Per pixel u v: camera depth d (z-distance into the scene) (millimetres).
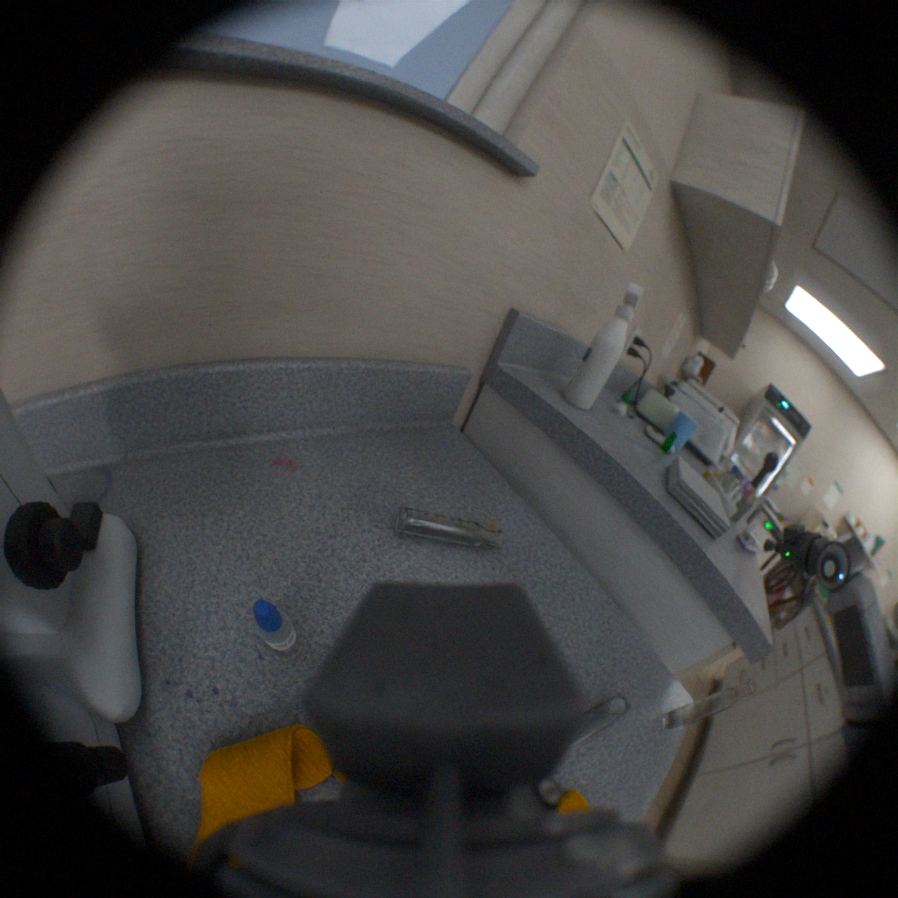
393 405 386
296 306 235
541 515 418
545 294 418
